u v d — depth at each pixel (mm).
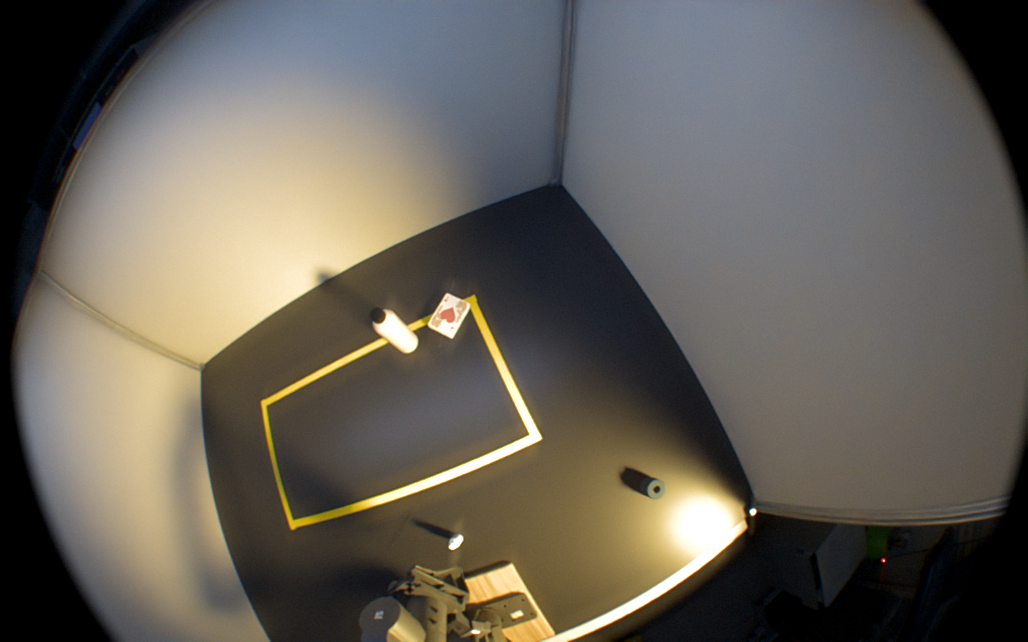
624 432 567
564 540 487
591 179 673
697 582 991
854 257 184
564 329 656
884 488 152
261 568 409
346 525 491
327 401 601
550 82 520
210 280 465
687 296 537
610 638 906
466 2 296
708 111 288
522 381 615
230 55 157
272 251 542
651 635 886
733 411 507
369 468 545
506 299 687
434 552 478
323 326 676
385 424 583
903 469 123
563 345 642
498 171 711
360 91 370
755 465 467
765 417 416
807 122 167
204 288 465
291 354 648
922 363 108
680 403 583
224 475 504
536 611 413
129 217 182
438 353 642
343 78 330
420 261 738
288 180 434
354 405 598
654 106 371
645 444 555
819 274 243
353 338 661
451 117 515
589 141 594
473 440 570
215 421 566
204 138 235
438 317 651
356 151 476
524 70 473
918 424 109
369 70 343
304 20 195
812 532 682
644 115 404
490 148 634
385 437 572
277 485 513
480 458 556
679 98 318
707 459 531
